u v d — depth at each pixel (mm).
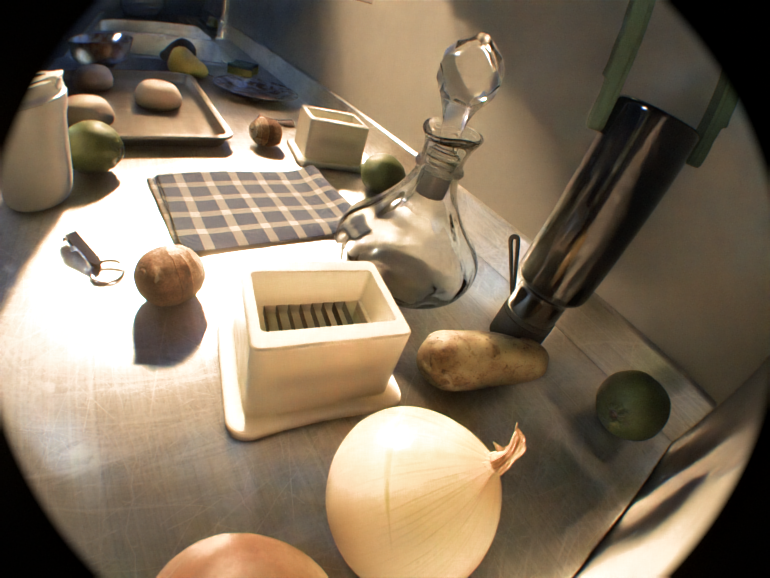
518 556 202
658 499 215
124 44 675
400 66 590
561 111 383
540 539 214
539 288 300
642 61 303
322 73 813
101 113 440
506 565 196
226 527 173
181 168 443
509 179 454
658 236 322
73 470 165
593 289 291
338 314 260
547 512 230
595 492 252
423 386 287
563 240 276
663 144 213
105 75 562
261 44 1099
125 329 243
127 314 253
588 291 290
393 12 582
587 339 382
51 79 249
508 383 274
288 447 217
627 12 199
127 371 220
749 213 253
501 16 420
